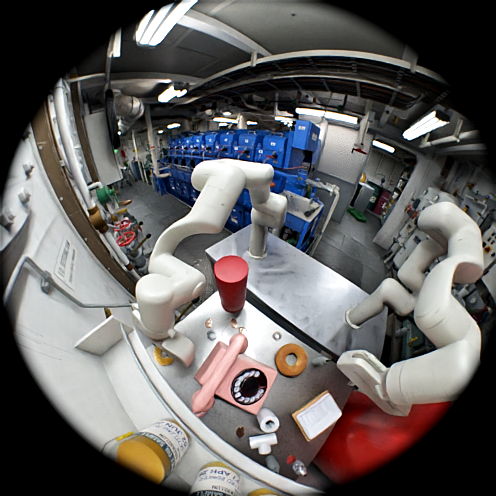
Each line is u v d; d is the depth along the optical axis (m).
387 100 0.488
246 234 0.984
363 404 0.190
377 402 0.114
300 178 1.201
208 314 0.434
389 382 0.097
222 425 0.188
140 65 0.418
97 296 0.254
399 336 0.763
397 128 1.117
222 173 0.269
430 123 0.359
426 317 0.093
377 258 2.049
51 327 0.062
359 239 2.438
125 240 0.641
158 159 2.597
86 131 0.465
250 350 0.361
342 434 0.139
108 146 0.691
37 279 0.067
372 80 0.368
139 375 0.138
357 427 0.129
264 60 0.508
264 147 1.319
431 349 0.365
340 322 0.548
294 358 0.345
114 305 0.230
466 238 0.087
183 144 2.110
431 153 0.899
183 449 0.054
